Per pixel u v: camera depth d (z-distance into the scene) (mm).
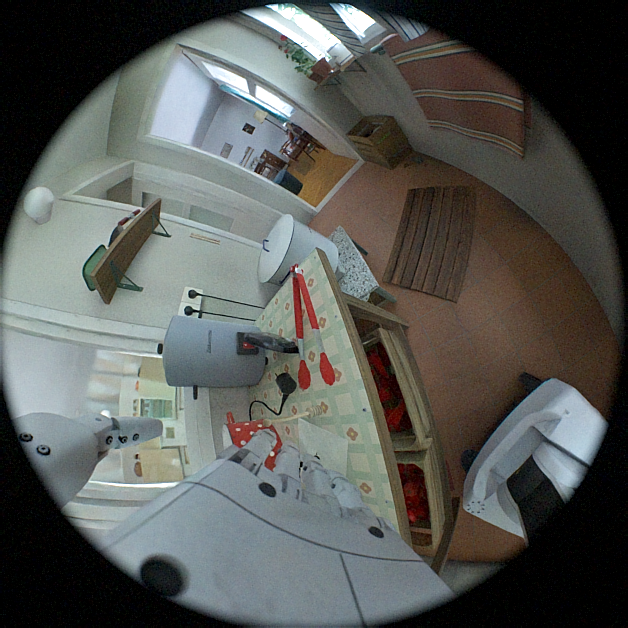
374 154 936
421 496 364
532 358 301
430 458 394
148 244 517
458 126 237
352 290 785
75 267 223
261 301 846
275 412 362
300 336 308
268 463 274
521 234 338
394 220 976
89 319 250
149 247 517
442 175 652
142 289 438
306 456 95
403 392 480
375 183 1125
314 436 253
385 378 666
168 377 266
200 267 683
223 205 1331
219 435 410
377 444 165
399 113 488
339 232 916
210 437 389
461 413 520
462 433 481
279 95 615
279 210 1663
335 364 250
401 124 589
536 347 292
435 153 617
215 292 683
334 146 1361
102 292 270
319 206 1770
